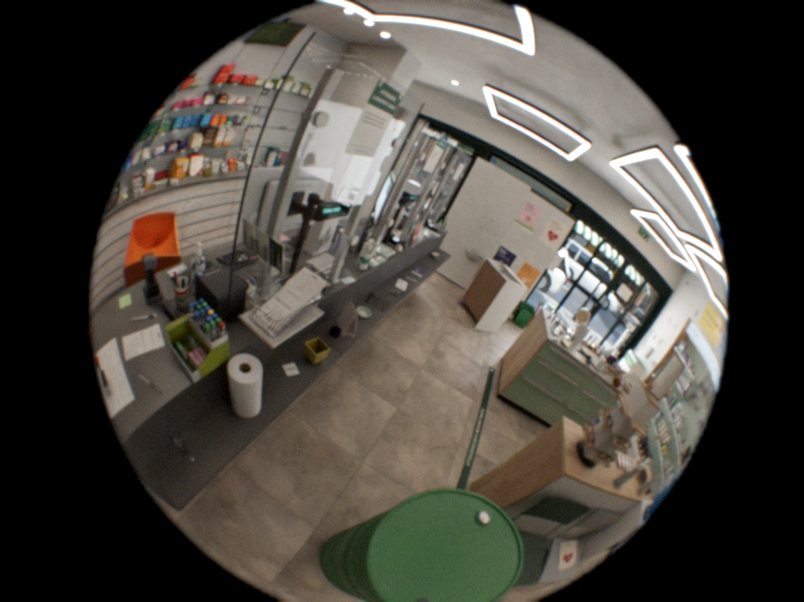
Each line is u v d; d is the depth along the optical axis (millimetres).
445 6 838
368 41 2130
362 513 1316
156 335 665
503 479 1435
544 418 2566
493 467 1982
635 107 848
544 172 3753
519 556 609
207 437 700
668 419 2183
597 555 740
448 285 4533
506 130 3695
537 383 2457
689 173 795
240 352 855
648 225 2974
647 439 2254
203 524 707
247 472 1193
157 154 1186
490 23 939
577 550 936
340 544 813
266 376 1049
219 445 707
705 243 1200
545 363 2323
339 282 1472
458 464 1900
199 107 1388
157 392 533
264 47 1378
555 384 2388
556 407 2469
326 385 2017
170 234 1552
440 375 2687
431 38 1652
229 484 1061
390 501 1457
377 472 1606
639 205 2969
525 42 870
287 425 1596
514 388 2570
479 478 1736
